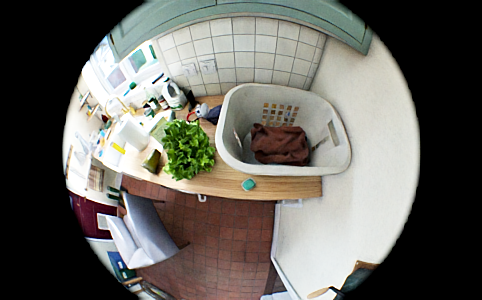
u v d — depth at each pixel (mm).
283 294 542
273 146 395
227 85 643
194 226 1139
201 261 919
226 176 496
